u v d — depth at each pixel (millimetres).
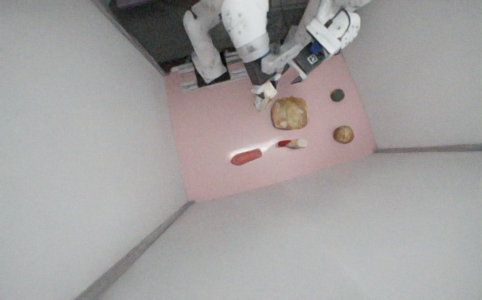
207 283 176
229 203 507
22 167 153
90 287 183
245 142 653
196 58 572
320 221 253
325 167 636
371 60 564
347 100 672
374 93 593
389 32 469
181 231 360
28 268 135
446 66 355
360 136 651
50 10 217
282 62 240
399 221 190
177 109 674
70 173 206
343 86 680
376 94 585
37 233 151
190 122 666
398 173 349
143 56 530
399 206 222
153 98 543
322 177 517
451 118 372
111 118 317
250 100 675
